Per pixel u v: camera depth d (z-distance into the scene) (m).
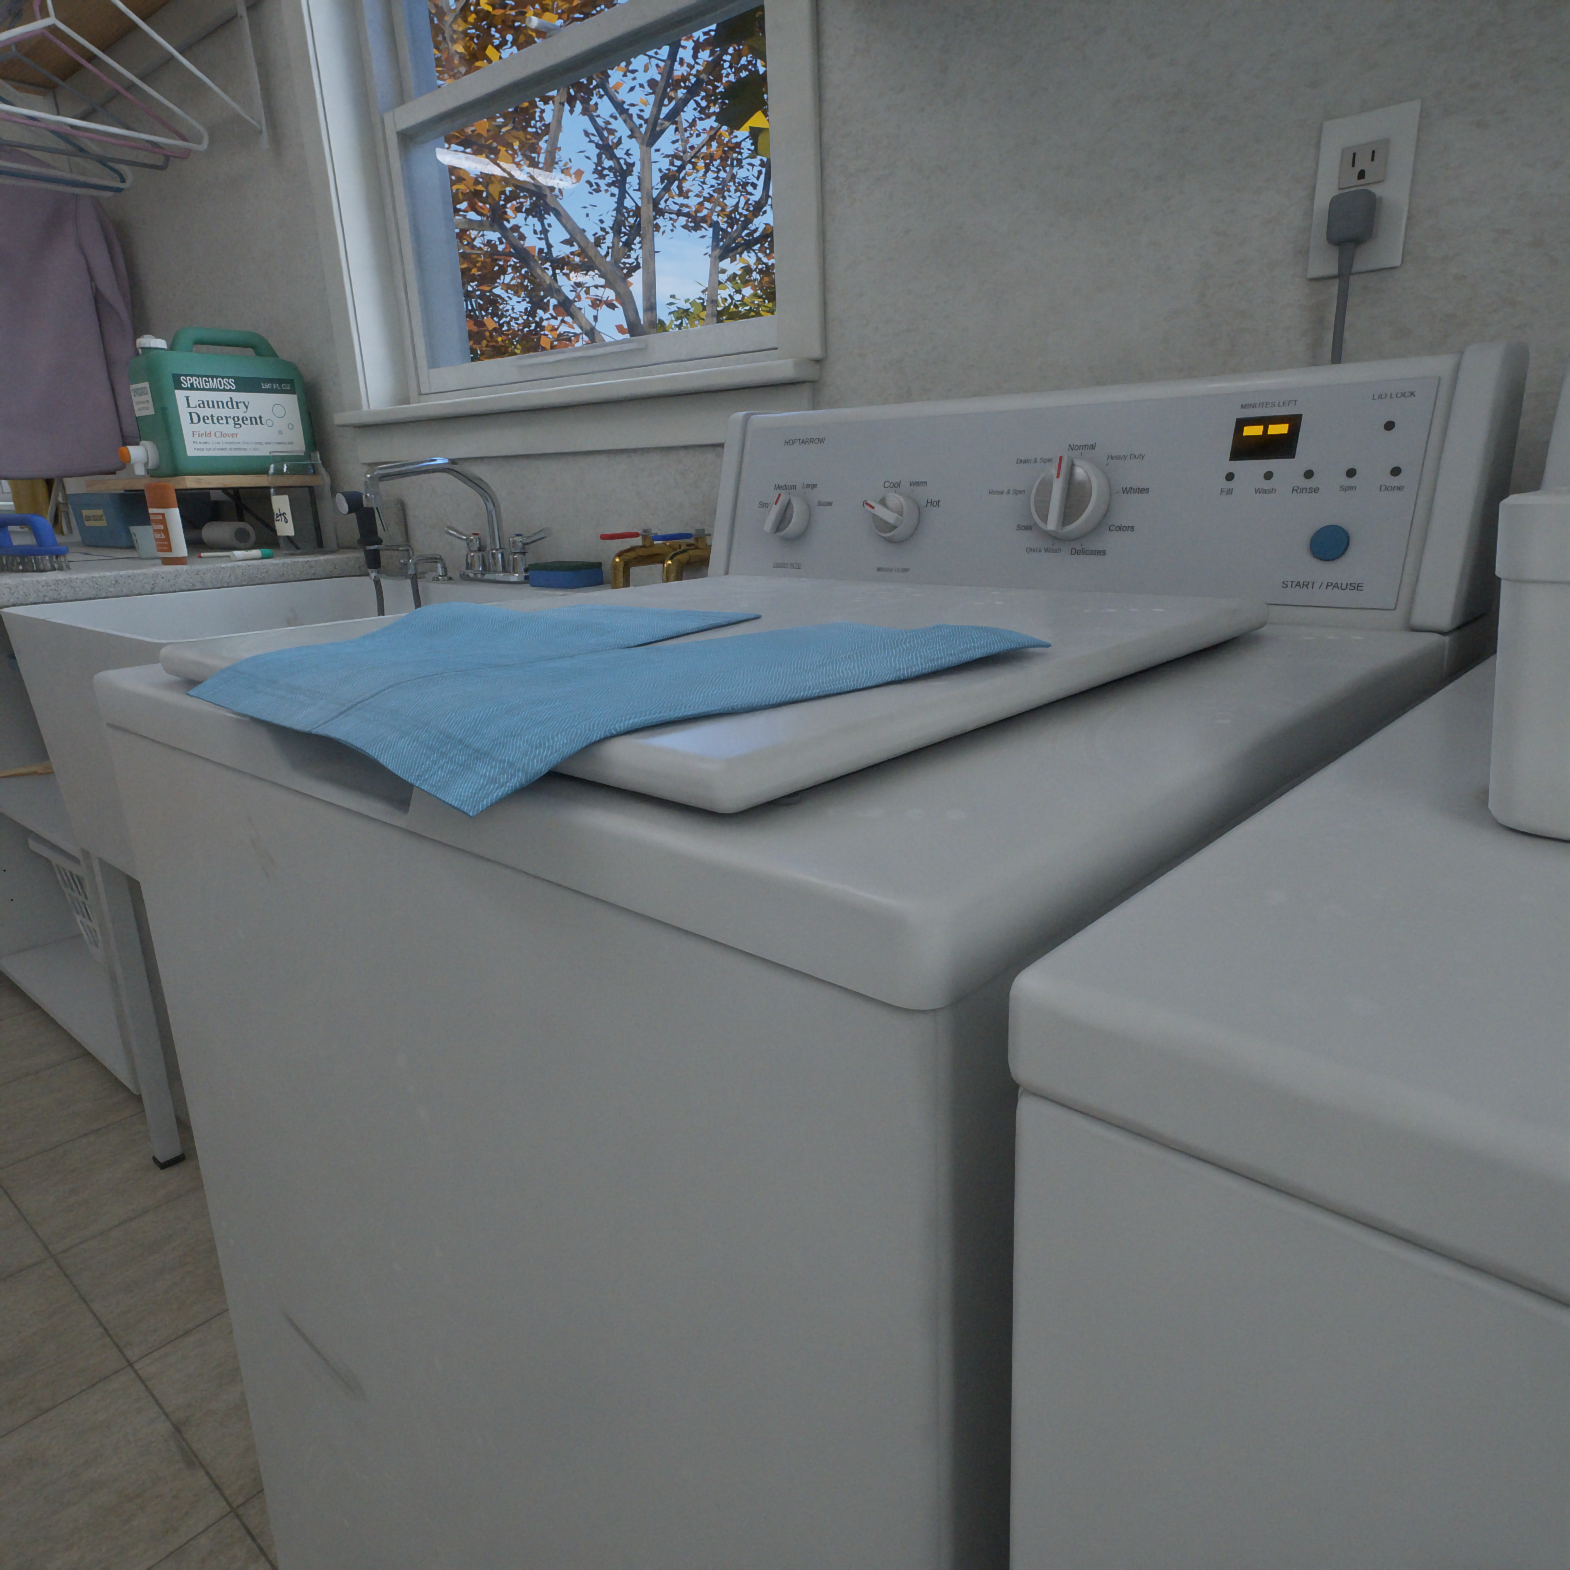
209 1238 1.571
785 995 0.342
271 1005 0.652
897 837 0.351
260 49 1.890
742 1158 0.377
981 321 1.113
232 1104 0.745
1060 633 0.602
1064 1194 0.261
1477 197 0.826
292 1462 0.841
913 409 0.978
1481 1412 0.208
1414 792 0.379
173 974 0.767
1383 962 0.255
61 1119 1.886
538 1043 0.452
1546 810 0.325
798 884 0.325
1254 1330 0.235
